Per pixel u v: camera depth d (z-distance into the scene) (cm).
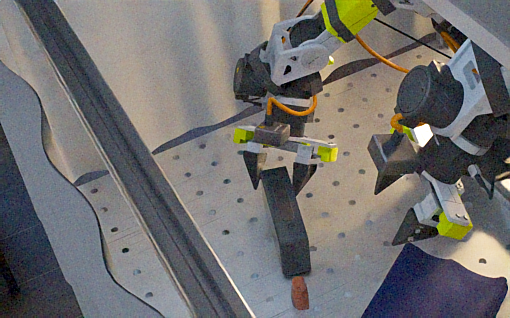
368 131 152.0
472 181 141.1
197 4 139.5
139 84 144.2
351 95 159.5
